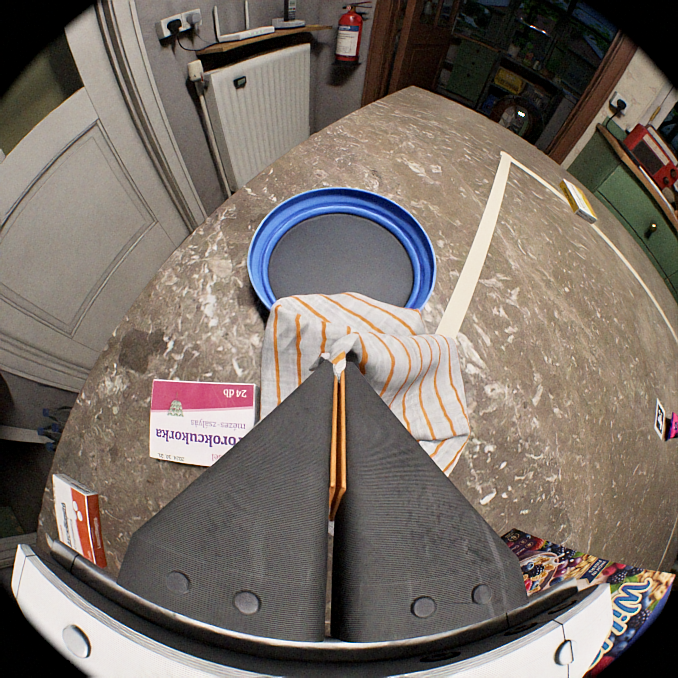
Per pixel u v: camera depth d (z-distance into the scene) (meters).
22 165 0.207
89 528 0.140
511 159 0.399
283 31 0.478
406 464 0.060
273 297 0.243
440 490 0.053
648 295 0.345
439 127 0.403
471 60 1.429
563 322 0.278
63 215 0.457
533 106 0.715
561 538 0.189
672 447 0.228
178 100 0.525
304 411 0.073
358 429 0.070
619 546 0.171
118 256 0.791
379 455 0.062
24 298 0.423
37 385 0.518
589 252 0.338
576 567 0.091
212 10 0.286
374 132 0.367
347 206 0.283
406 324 0.216
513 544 0.169
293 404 0.075
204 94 0.565
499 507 0.205
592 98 0.372
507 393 0.242
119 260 0.806
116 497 0.176
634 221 0.451
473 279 0.281
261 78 0.648
